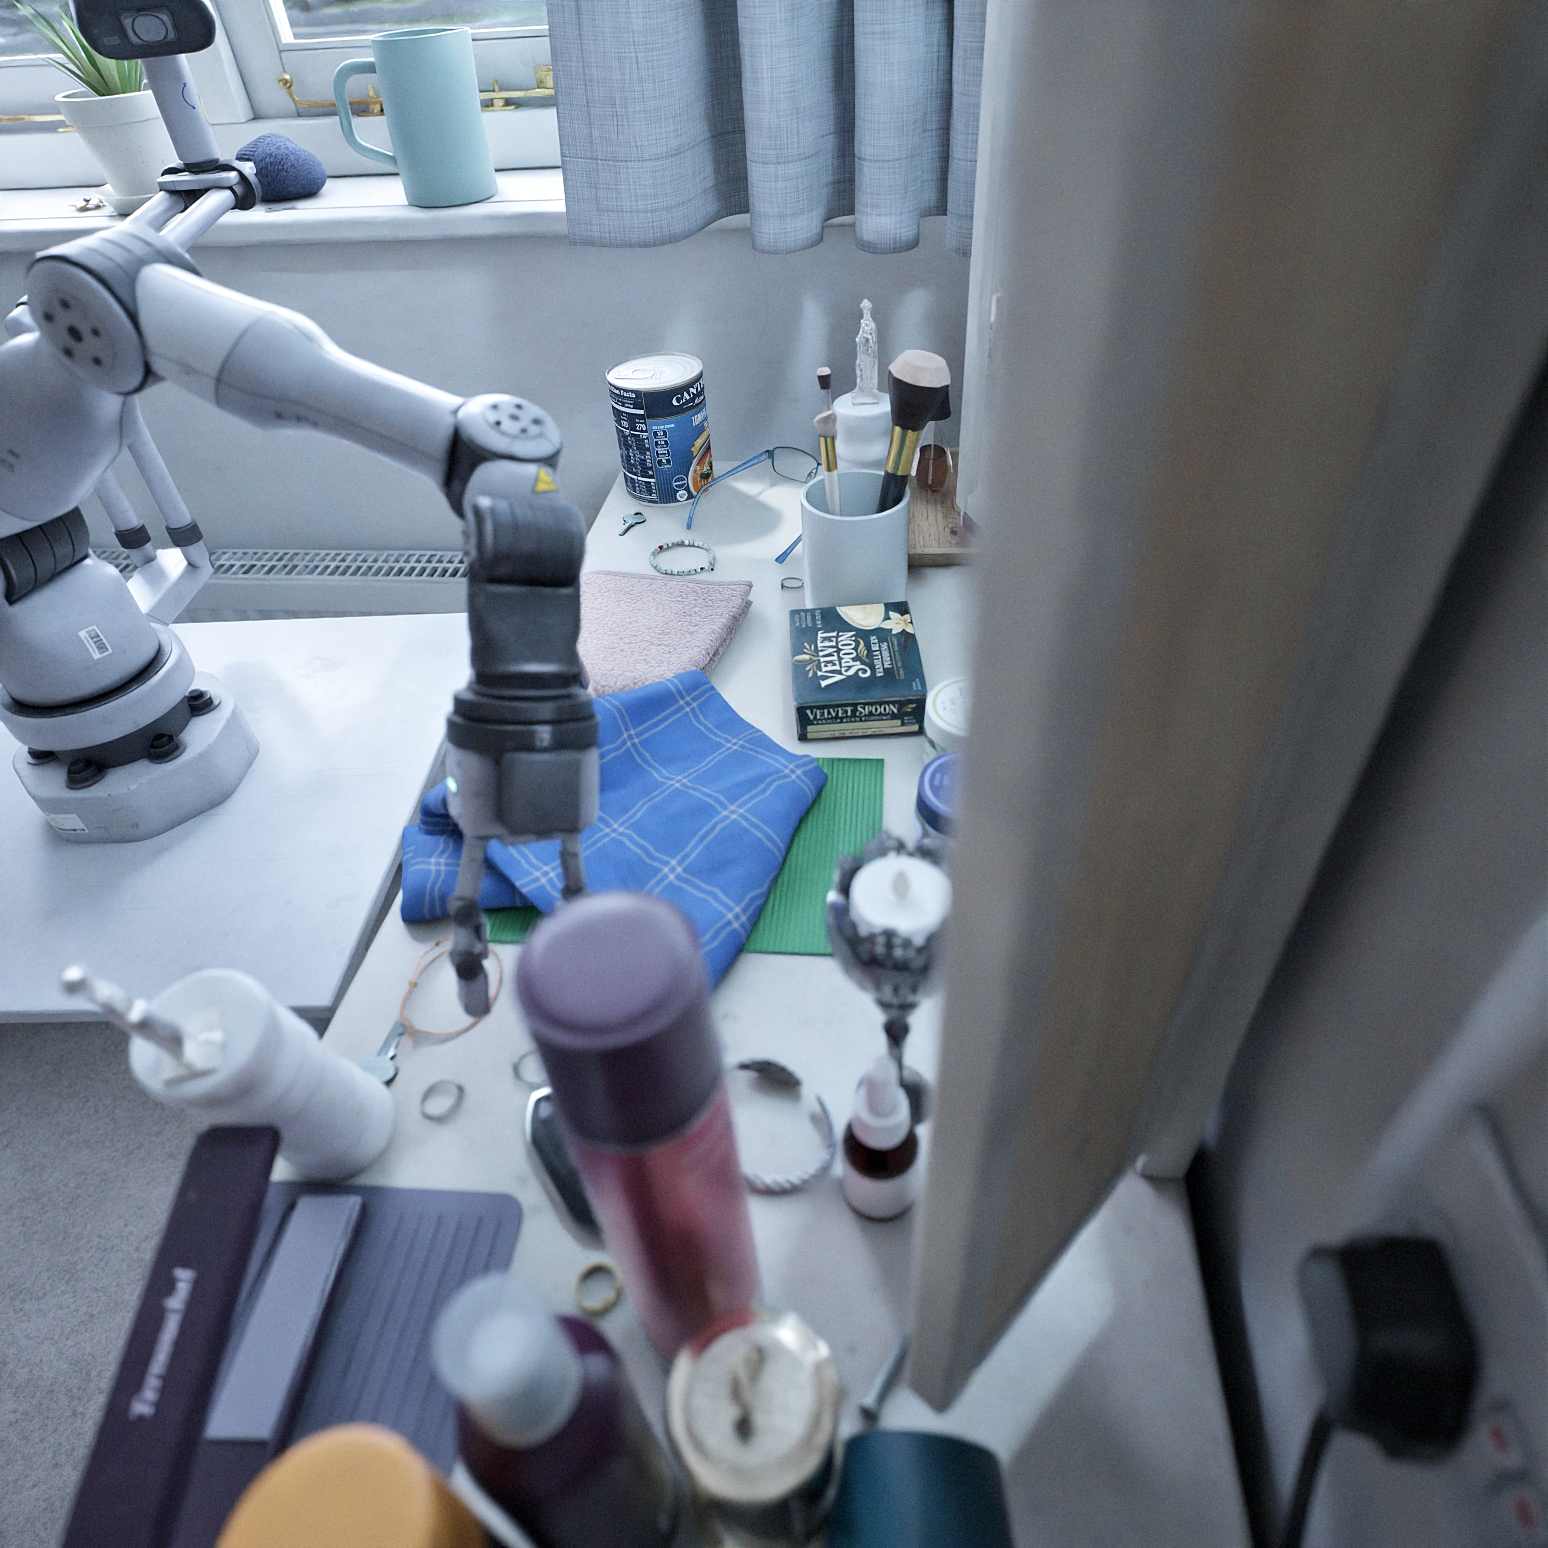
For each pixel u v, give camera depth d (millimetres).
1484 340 205
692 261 1014
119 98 968
